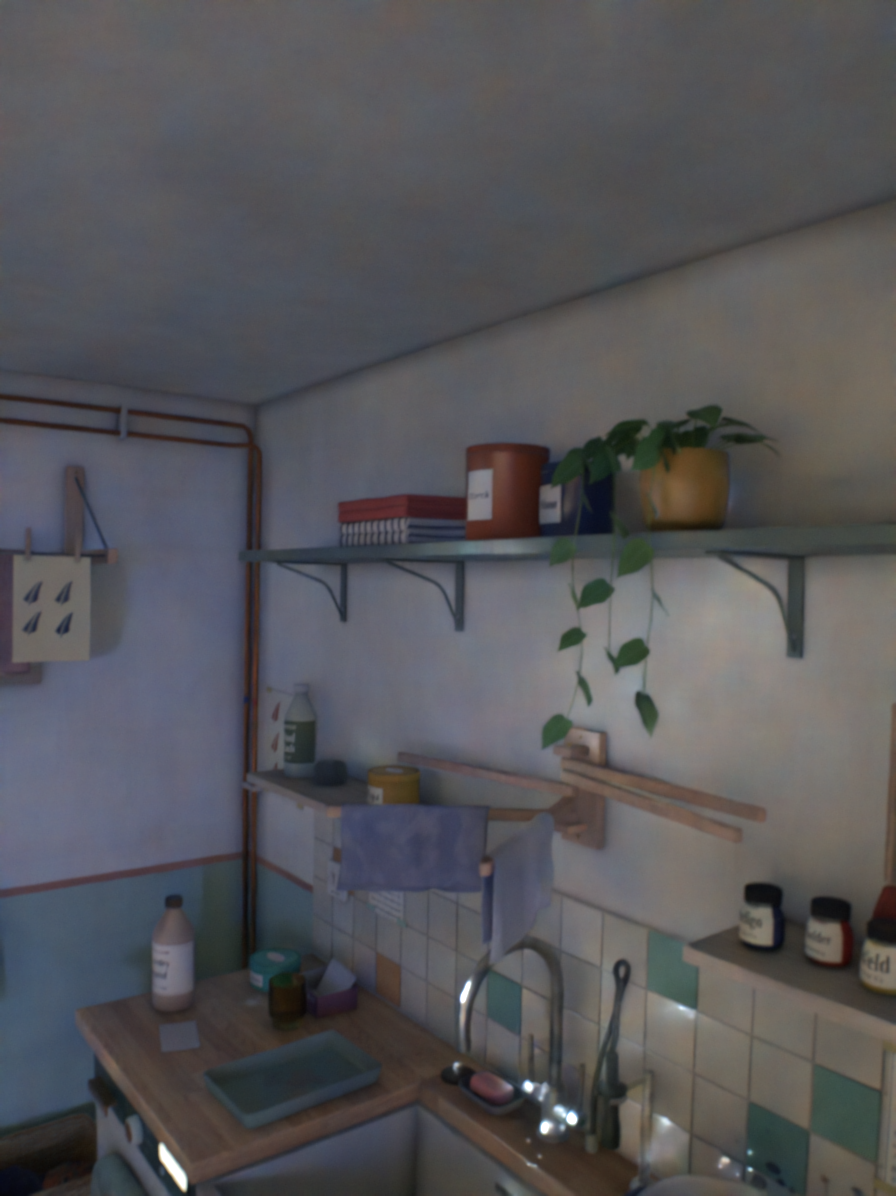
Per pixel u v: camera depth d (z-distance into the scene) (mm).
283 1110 1619
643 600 1531
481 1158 1593
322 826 2355
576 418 1658
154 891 2551
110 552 2117
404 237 1376
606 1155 1532
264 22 836
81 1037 2428
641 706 1174
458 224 1322
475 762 1879
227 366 2223
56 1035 2388
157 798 2553
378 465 2178
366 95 967
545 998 1693
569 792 1584
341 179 1177
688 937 1447
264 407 2665
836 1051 1230
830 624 1262
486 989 1829
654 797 1507
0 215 1294
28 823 2342
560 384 1692
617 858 1570
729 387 1397
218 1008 2057
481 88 949
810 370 1288
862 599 1225
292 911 2504
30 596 2034
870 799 1212
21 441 2316
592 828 1590
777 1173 1294
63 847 2397
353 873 1589
